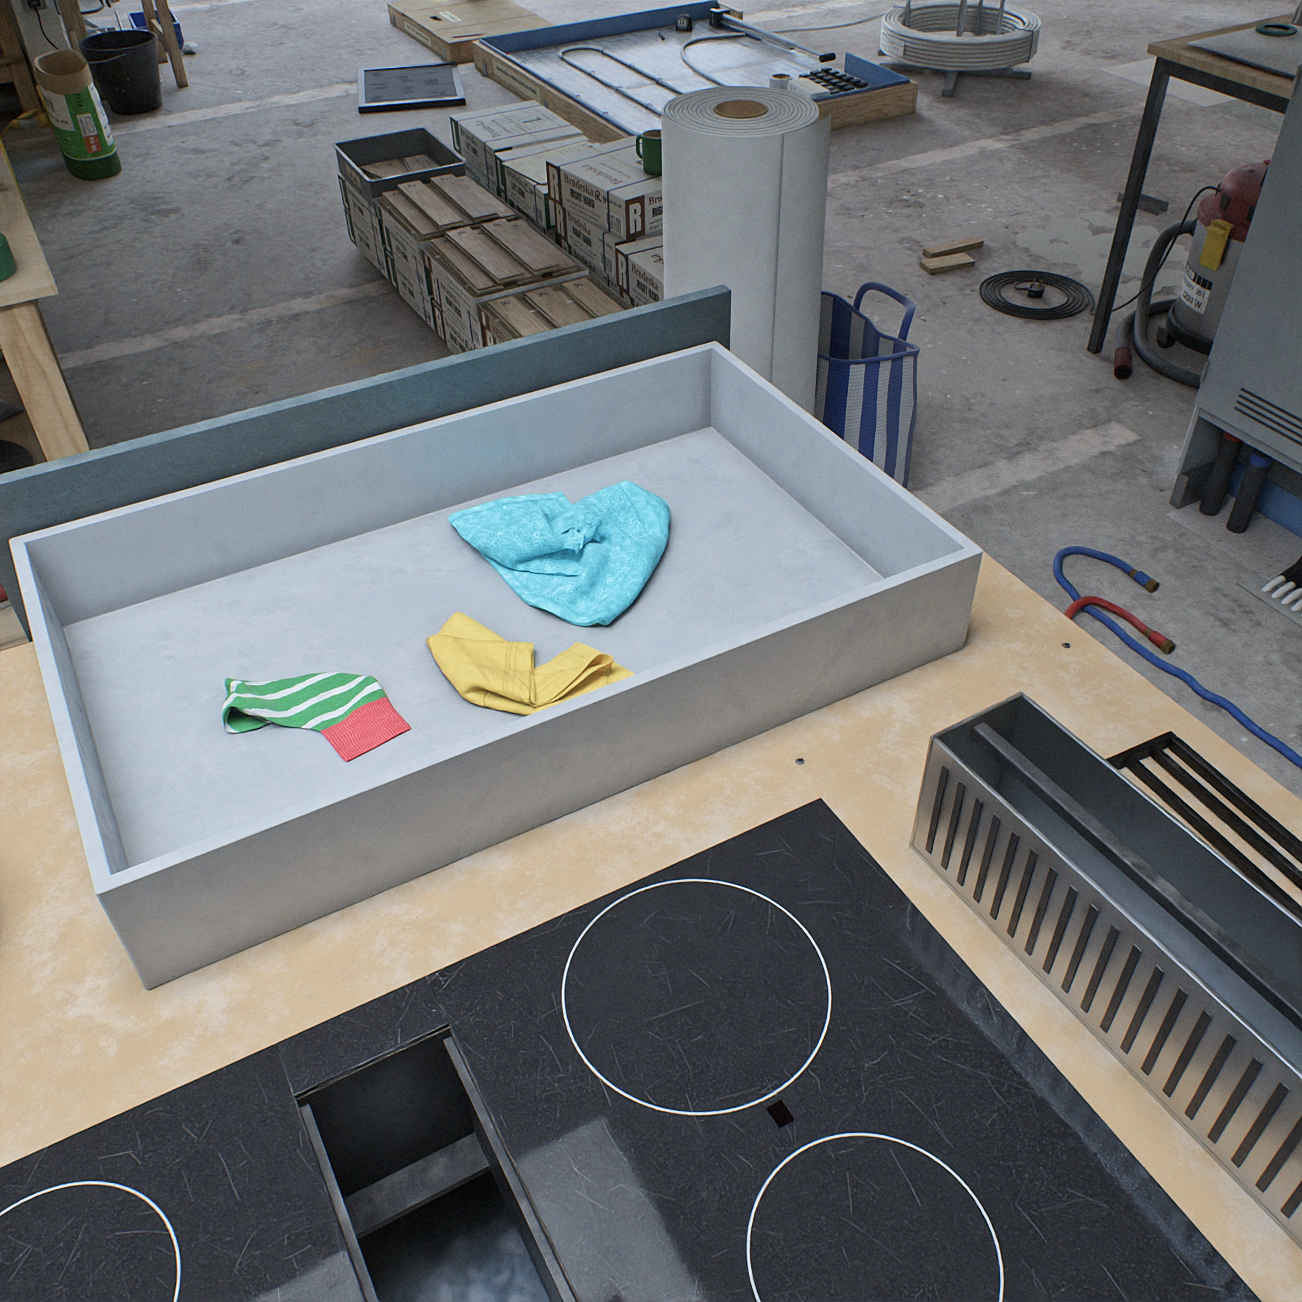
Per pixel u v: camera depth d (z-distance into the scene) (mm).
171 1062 828
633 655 1116
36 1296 710
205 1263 723
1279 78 2665
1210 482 2749
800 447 1252
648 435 1378
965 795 861
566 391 1288
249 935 888
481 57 5426
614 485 1255
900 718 1064
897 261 3876
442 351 3477
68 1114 801
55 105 4401
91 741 1022
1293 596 2543
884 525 1162
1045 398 3211
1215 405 2596
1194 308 3230
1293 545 2700
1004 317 3567
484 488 1310
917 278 3779
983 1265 713
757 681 1008
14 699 1106
